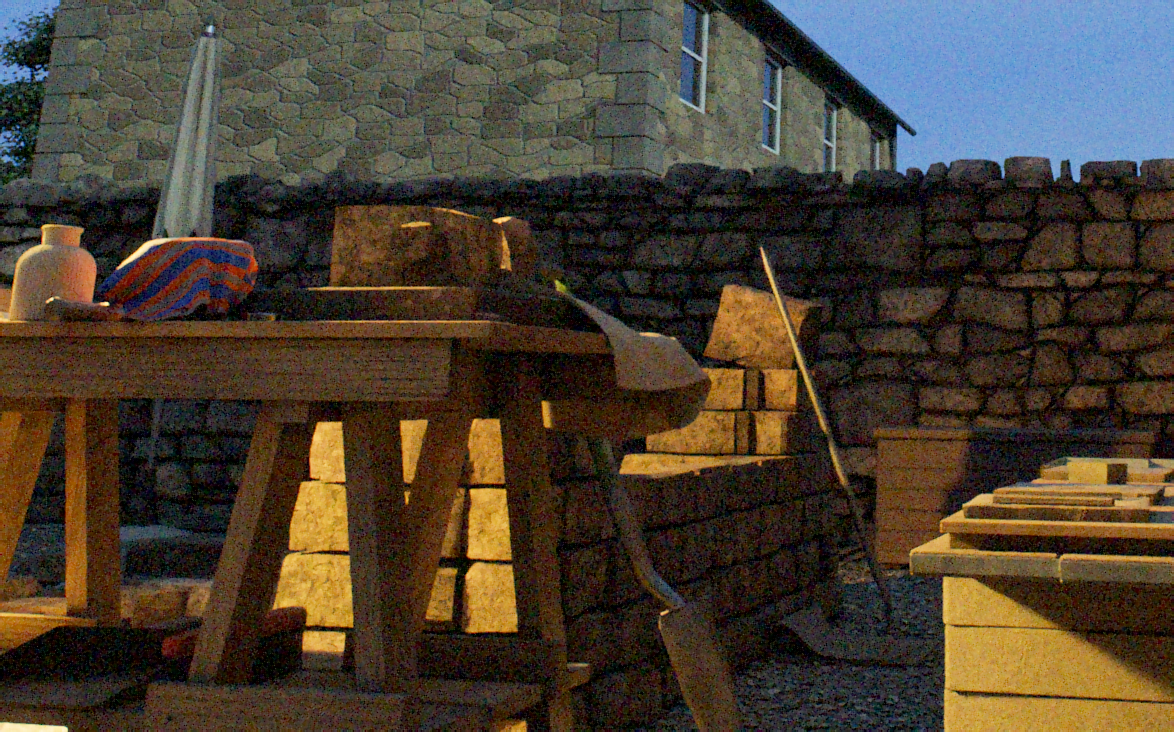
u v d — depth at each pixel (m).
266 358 1.712
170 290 1.792
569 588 2.811
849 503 4.422
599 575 2.965
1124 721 2.351
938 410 6.689
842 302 6.930
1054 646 2.403
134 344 1.755
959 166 6.993
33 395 1.767
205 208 6.954
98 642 2.021
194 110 7.012
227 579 1.712
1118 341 6.583
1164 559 2.164
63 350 1.774
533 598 2.030
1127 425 6.525
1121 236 6.695
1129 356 6.597
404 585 1.719
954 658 2.434
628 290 7.186
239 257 1.834
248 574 1.719
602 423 2.207
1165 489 3.149
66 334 1.767
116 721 1.755
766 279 6.993
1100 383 6.600
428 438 2.123
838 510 6.660
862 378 6.824
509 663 1.992
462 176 7.549
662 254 7.149
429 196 7.493
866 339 6.814
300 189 7.697
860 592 5.227
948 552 2.248
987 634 2.431
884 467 6.052
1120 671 2.370
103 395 1.747
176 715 1.660
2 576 2.280
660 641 3.203
